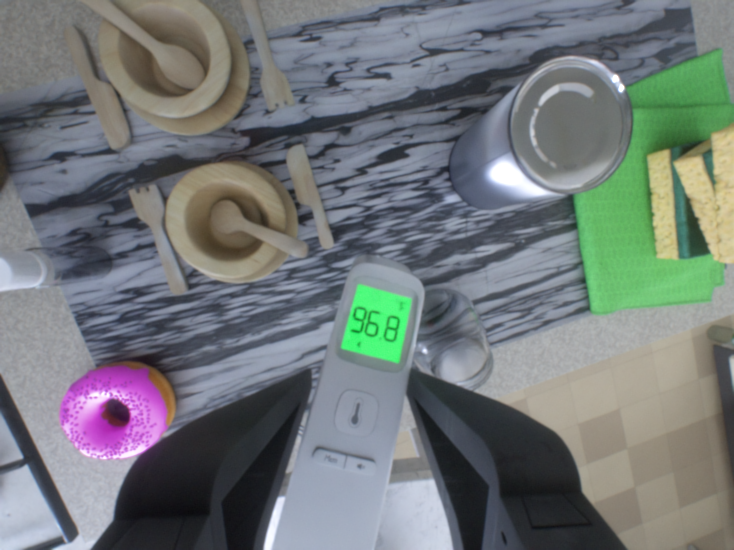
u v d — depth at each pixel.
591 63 0.201
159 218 0.282
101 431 0.275
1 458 0.346
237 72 0.271
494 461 0.059
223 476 0.058
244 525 0.077
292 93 0.290
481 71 0.308
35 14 0.261
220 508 0.058
